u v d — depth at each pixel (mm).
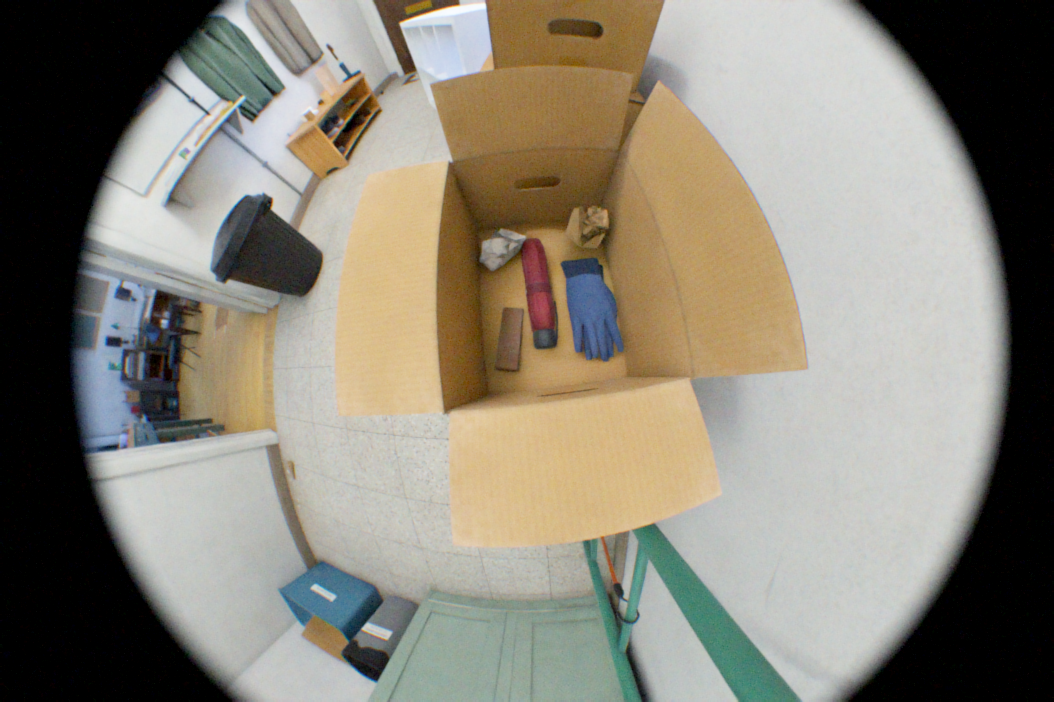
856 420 72
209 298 403
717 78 119
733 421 268
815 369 130
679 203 203
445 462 781
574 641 407
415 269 239
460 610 558
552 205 432
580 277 440
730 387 282
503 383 450
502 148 269
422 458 781
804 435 135
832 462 89
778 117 82
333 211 937
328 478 749
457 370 287
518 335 442
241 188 377
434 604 564
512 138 254
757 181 158
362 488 752
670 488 173
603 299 436
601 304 434
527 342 459
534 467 197
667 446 197
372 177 239
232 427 740
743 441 239
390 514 740
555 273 476
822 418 114
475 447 210
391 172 247
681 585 84
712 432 319
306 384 807
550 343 418
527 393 384
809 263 124
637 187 272
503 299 469
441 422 800
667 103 147
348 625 318
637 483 181
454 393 265
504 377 451
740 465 236
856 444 67
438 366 232
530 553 730
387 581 670
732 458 257
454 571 706
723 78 110
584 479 188
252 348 827
